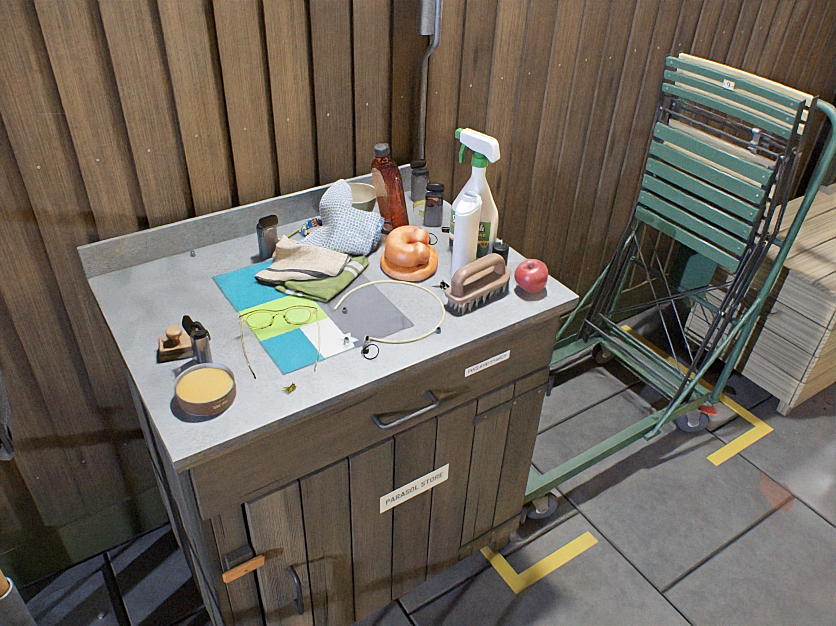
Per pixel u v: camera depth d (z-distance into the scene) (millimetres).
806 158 2941
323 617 1518
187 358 1198
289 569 1338
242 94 1420
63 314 1460
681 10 2023
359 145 1641
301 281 1378
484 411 1442
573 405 2371
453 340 1259
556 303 1361
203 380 1120
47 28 1169
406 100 1651
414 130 1714
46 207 1321
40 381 1502
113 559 1847
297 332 1263
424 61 1582
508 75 1787
